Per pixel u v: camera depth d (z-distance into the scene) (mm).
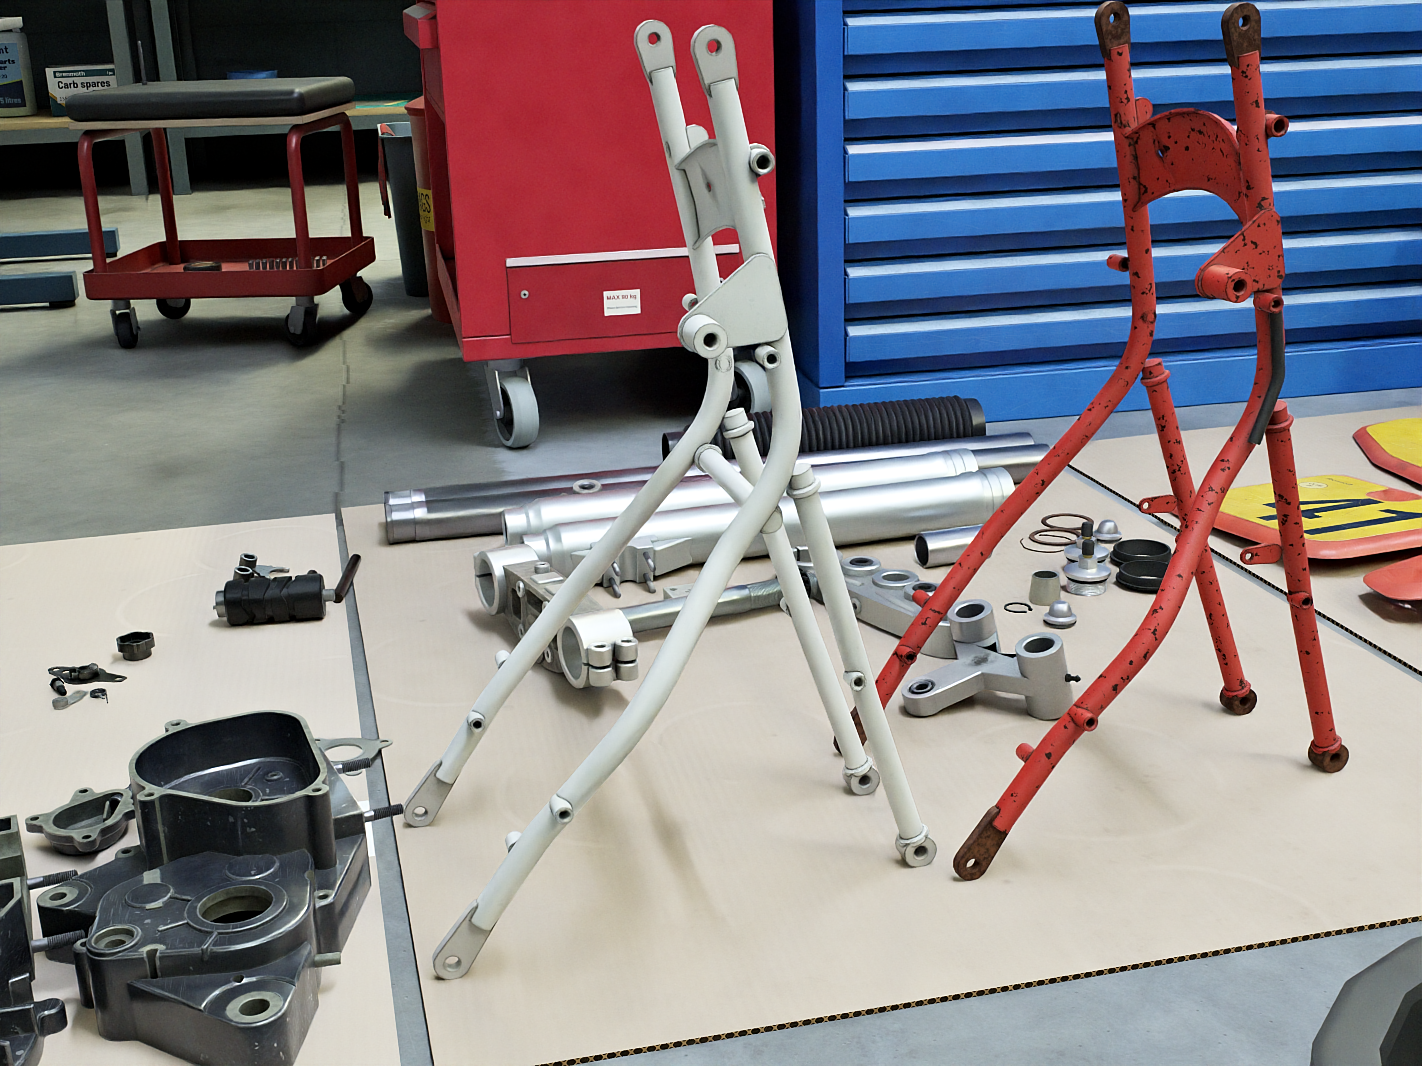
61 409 2441
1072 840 1147
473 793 1241
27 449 2233
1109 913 1058
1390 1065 619
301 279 2731
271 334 2918
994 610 1559
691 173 1067
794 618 1176
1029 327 2184
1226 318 2235
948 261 2155
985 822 1093
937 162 2094
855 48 2032
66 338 2941
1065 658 1320
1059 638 1319
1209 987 986
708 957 1025
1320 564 1649
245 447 2208
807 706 1369
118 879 1058
